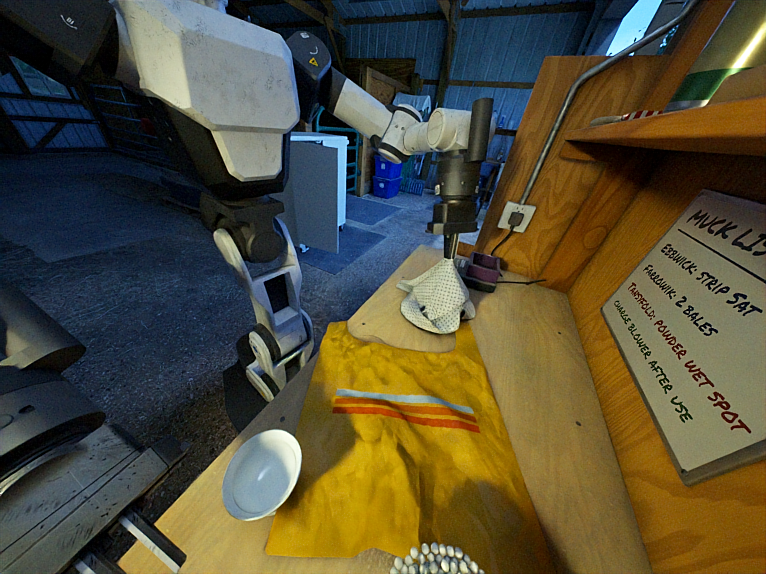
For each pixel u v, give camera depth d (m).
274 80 0.452
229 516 0.283
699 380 0.301
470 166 0.446
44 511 0.159
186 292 1.882
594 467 0.365
